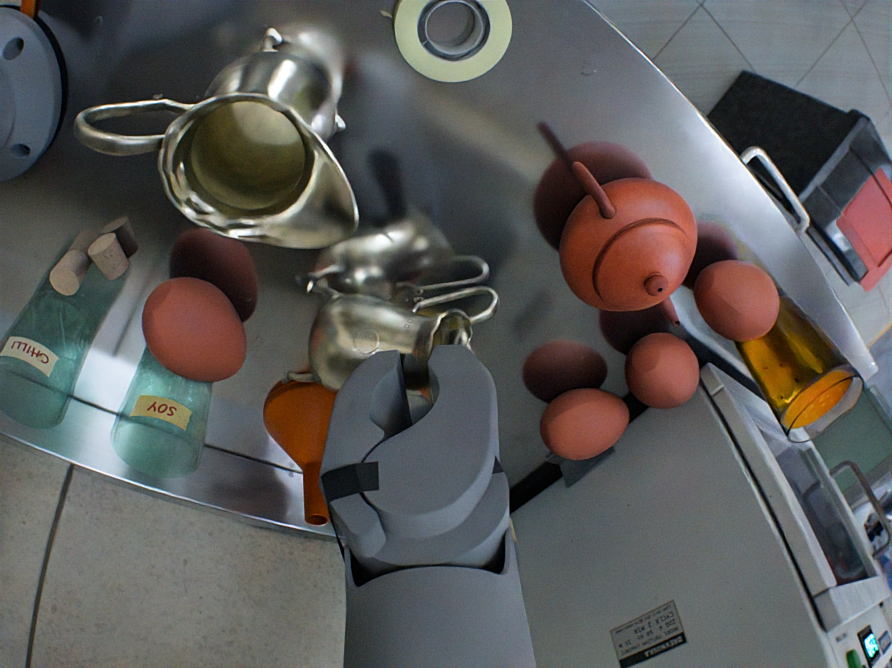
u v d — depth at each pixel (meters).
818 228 0.824
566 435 0.387
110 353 0.327
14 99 0.173
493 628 0.137
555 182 0.292
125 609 0.287
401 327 0.281
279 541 0.413
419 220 0.298
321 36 0.216
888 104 1.100
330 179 0.173
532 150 0.276
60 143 0.219
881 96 1.082
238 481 0.409
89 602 0.272
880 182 0.733
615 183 0.270
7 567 0.242
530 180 0.289
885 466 0.876
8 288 0.271
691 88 1.074
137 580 0.309
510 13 0.220
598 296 0.296
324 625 0.381
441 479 0.173
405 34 0.206
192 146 0.170
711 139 0.280
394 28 0.205
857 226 0.803
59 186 0.236
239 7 0.197
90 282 0.284
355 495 0.170
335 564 0.431
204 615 0.325
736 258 0.352
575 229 0.276
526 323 0.367
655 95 0.258
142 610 0.296
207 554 0.362
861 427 0.966
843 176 0.758
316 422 0.365
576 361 0.404
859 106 1.110
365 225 0.295
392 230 0.300
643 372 0.359
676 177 0.298
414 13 0.200
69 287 0.259
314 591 0.399
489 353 0.383
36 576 0.255
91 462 0.329
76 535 0.298
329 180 0.173
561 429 0.389
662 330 0.394
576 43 0.234
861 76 1.039
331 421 0.205
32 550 0.265
